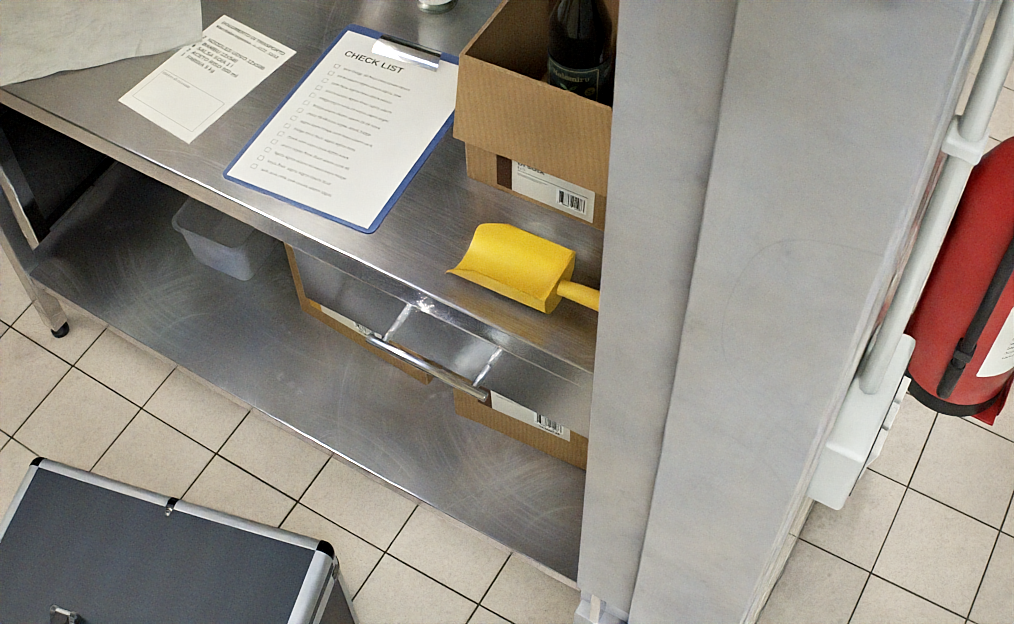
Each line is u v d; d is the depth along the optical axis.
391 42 1.575
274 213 1.424
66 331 2.403
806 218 0.495
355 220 1.408
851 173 0.462
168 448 2.244
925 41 0.396
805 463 0.634
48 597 1.673
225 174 1.460
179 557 1.711
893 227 0.471
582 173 1.291
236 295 2.180
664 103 0.515
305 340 2.117
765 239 0.520
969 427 2.223
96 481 1.786
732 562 0.766
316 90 1.542
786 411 0.607
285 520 2.151
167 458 2.231
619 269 0.624
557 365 1.307
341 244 1.392
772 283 0.539
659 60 0.497
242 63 1.582
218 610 1.661
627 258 0.613
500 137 1.318
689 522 0.757
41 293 2.280
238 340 2.121
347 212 1.415
